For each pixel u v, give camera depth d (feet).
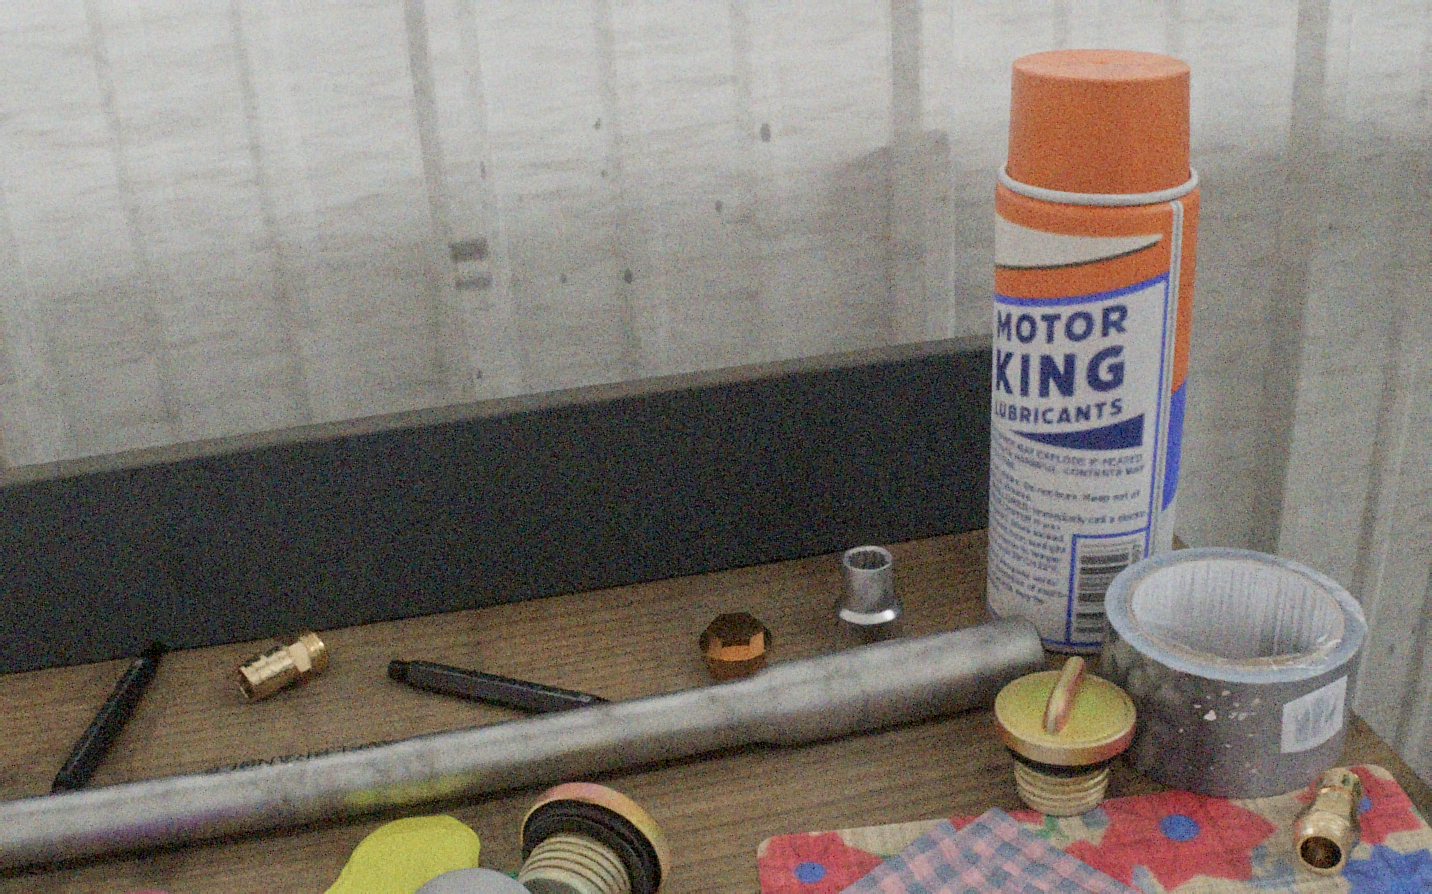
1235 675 1.575
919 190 2.202
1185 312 1.768
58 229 2.004
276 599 2.089
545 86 2.072
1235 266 2.438
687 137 2.148
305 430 2.019
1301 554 2.746
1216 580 1.836
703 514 2.176
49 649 2.045
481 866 1.625
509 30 2.027
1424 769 3.109
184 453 1.973
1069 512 1.850
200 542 2.025
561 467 2.094
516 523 2.118
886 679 1.773
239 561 2.051
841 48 2.137
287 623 2.109
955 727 1.816
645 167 2.144
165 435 2.172
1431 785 3.140
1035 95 1.677
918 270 2.263
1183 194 1.688
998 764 1.739
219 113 1.987
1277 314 2.486
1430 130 2.390
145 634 2.068
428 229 2.125
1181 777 1.648
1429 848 1.512
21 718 1.943
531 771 1.701
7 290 1.984
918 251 2.249
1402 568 2.825
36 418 2.066
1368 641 2.883
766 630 1.977
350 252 2.115
